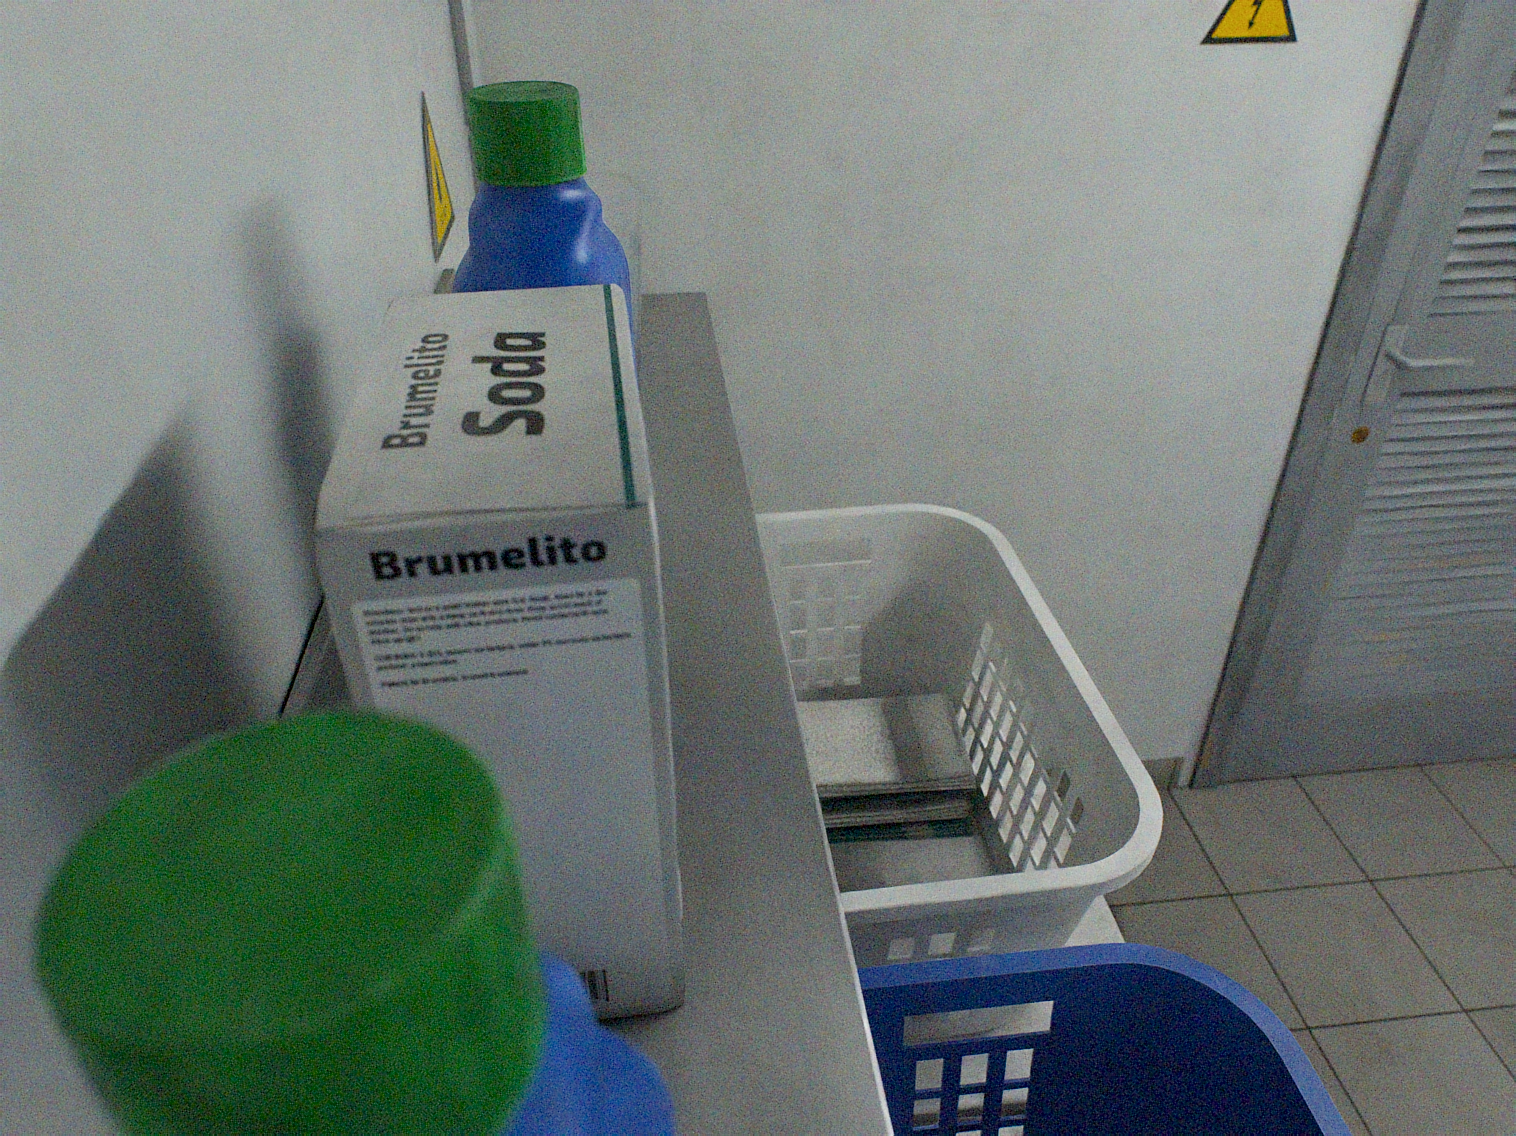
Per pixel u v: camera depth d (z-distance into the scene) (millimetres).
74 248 376
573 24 1488
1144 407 1918
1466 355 1935
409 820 143
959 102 1600
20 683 326
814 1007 441
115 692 383
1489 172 1778
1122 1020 805
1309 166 1712
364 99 815
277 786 148
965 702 1306
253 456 534
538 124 537
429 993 125
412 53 1019
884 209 1675
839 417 1862
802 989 448
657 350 1001
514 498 314
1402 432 2023
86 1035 118
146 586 412
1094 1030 810
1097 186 1692
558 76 1521
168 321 447
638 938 412
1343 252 1798
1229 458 1996
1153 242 1752
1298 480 2022
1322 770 2497
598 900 396
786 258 1700
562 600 323
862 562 1327
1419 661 2363
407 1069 128
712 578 695
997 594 1226
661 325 1051
